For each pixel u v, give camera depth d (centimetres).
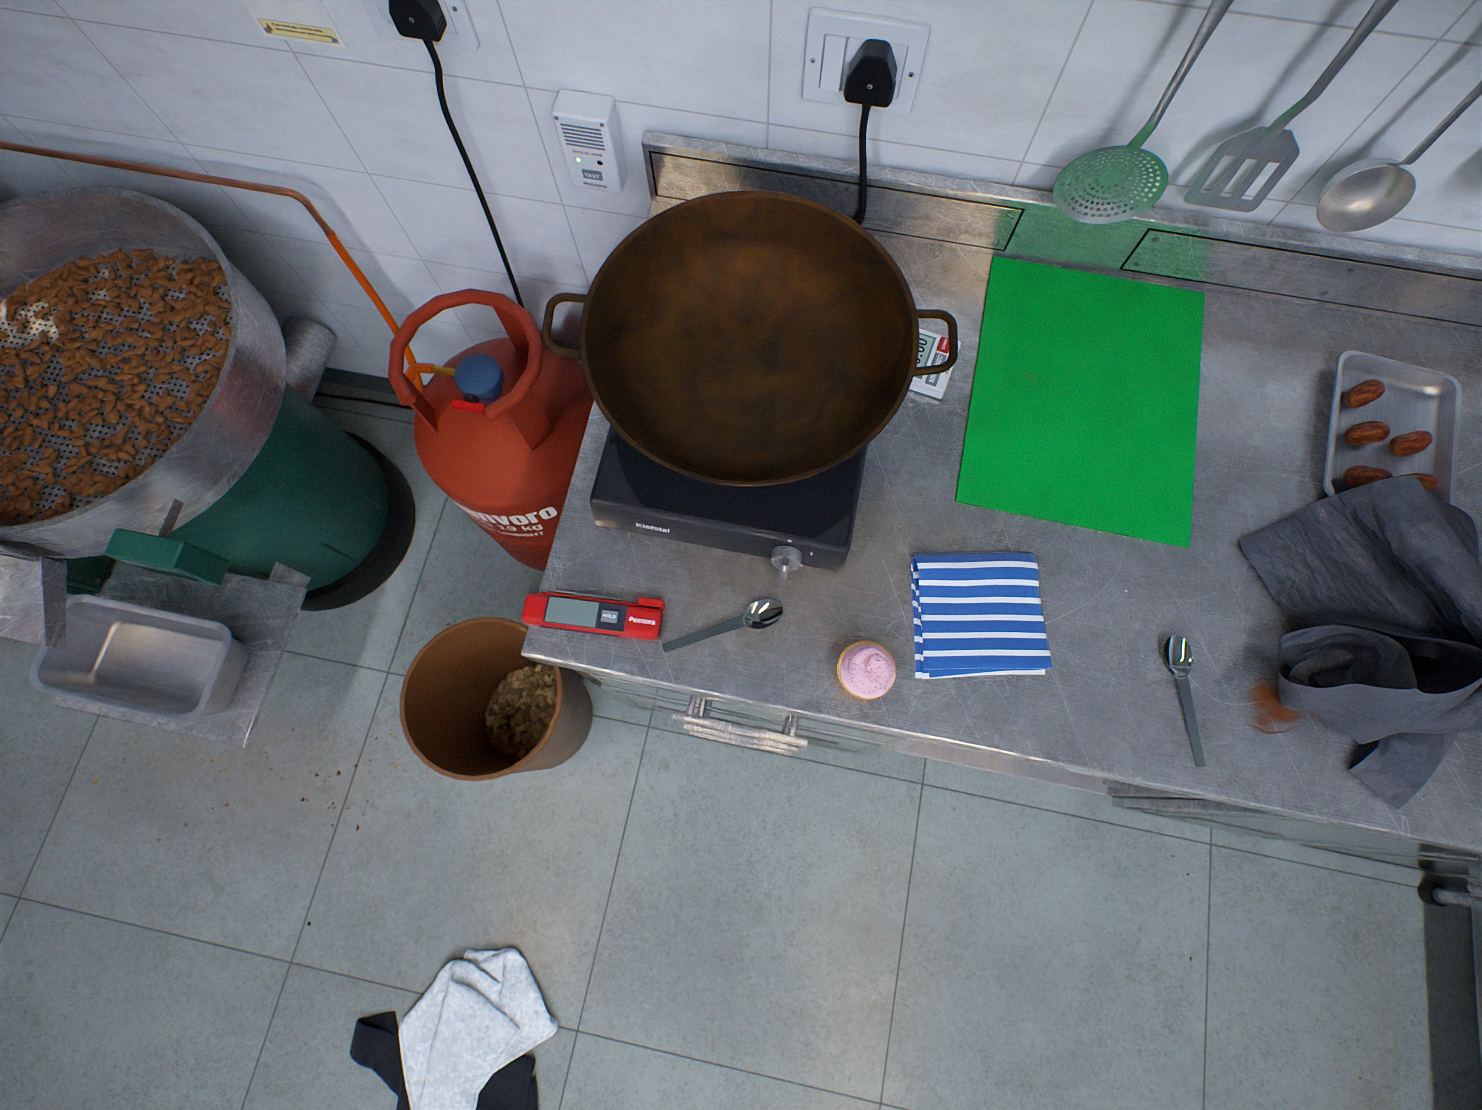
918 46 78.1
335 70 97.9
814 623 86.7
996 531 89.5
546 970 156.0
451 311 149.5
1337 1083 148.5
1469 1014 151.6
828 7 77.2
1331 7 68.1
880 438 93.2
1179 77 71.2
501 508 129.6
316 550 156.5
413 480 187.5
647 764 167.4
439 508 185.3
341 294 151.8
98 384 121.2
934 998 153.6
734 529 83.8
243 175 122.2
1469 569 77.5
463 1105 146.2
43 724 171.7
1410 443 89.2
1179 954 155.3
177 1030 153.8
